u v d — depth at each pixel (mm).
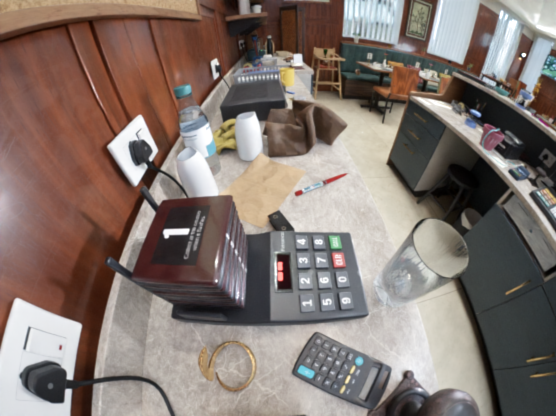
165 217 191
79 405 96
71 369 101
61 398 66
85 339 146
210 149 393
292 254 274
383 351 213
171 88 399
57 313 119
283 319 217
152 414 157
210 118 637
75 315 143
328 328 240
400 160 1644
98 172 208
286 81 887
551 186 600
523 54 1890
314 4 2186
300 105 529
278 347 227
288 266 260
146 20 243
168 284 154
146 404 164
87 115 174
